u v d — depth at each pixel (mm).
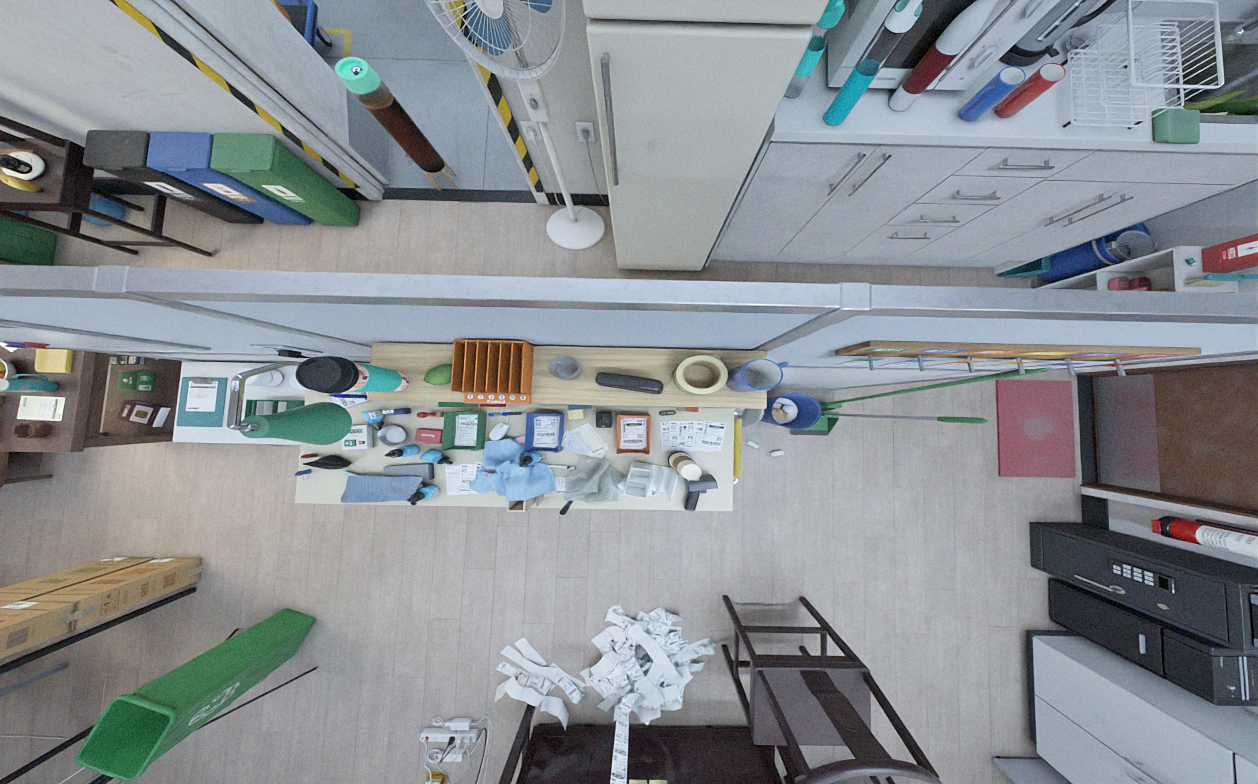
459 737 1470
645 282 326
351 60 1118
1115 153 888
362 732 1516
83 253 1644
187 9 936
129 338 578
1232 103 903
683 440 852
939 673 1551
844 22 745
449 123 1701
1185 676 1175
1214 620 1082
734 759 1372
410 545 1569
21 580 1546
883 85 799
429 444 835
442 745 1515
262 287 323
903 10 580
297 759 1507
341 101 1423
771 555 1579
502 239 1665
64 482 1575
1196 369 1332
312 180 1414
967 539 1590
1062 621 1516
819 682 1085
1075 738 1355
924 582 1576
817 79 822
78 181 1255
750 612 1562
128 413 1429
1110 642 1363
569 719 1526
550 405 857
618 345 565
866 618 1564
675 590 1565
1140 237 1405
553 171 1445
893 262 1645
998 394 1626
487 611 1553
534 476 796
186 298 343
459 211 1672
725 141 828
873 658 1553
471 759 1512
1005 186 1026
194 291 322
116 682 1521
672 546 1578
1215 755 1033
